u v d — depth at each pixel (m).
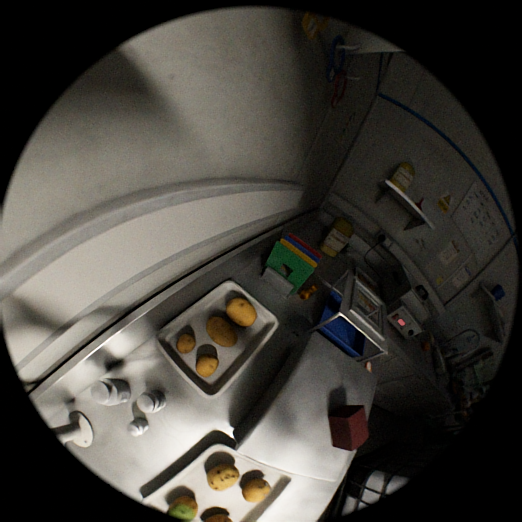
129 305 0.184
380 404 0.682
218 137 0.130
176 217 0.138
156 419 0.123
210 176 0.172
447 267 0.462
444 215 0.378
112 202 0.079
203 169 0.154
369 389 0.190
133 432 0.068
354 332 0.414
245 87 0.083
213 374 0.232
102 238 0.074
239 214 0.238
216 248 0.316
